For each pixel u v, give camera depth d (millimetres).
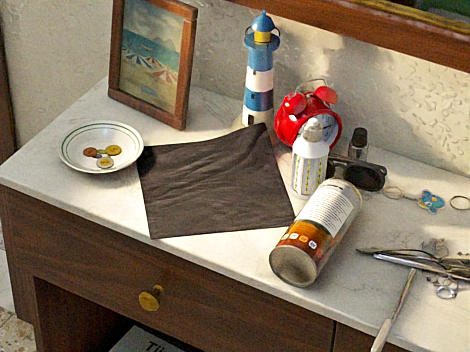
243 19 1525
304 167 1400
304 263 1288
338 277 1319
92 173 1467
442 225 1402
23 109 1898
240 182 1459
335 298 1290
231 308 1392
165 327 1493
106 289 1511
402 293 1288
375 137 1530
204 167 1482
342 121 1543
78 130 1512
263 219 1399
